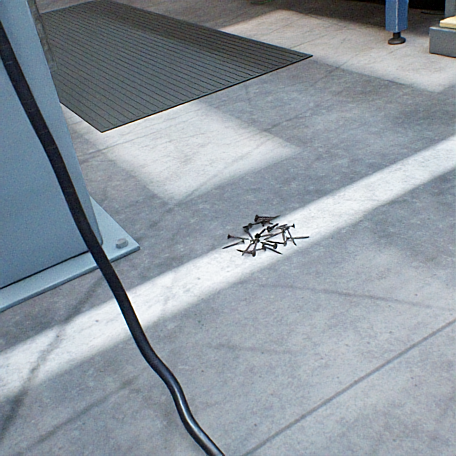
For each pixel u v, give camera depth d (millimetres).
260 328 723
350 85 1363
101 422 640
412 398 605
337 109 1258
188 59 1728
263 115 1295
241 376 662
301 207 946
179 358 701
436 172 973
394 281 759
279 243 865
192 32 1978
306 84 1415
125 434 622
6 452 629
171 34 1997
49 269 892
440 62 1390
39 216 854
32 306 834
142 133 1315
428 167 991
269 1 2197
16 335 786
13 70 505
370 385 626
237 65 1606
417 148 1054
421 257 793
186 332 738
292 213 935
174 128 1311
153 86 1568
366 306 728
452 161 995
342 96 1315
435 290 734
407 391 613
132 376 689
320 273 796
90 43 2058
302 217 921
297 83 1430
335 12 1917
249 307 759
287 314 737
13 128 793
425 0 1851
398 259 796
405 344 667
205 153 1176
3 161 801
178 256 882
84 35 2170
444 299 719
